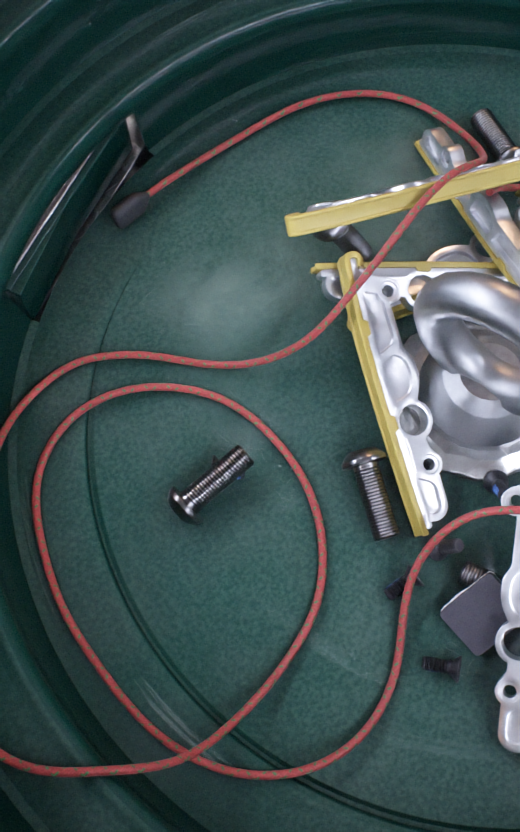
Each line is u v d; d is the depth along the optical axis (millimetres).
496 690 449
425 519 473
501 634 448
